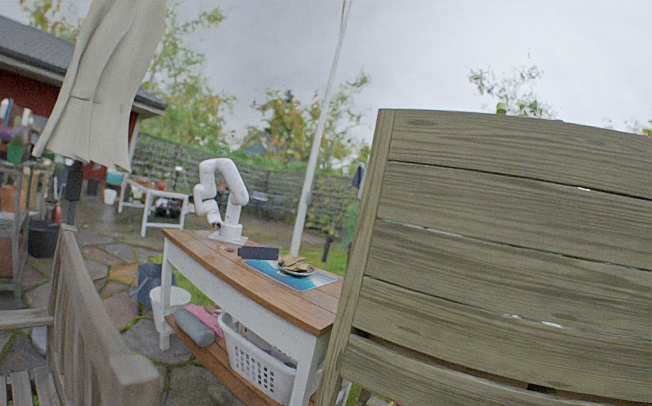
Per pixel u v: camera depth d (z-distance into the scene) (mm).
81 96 753
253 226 6690
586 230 308
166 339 1146
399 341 454
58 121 700
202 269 941
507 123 406
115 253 2171
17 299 799
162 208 4665
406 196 497
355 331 546
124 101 972
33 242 1287
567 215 330
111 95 868
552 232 342
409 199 492
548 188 355
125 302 1431
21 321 306
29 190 1168
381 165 534
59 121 703
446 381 390
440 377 398
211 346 1034
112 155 937
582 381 254
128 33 840
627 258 256
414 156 499
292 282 910
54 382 337
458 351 392
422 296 449
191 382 978
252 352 829
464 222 430
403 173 506
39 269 1202
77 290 274
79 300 260
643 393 175
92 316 227
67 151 726
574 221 322
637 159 260
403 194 500
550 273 333
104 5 773
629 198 266
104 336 205
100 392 646
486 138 426
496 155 413
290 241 5781
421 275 457
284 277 947
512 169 394
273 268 1029
